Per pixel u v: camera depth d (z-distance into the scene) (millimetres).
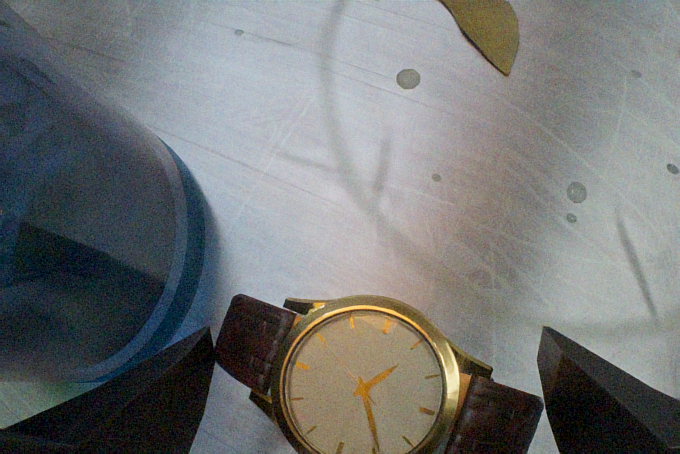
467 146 174
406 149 177
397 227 171
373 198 175
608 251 157
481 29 182
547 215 163
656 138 162
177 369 104
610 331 150
